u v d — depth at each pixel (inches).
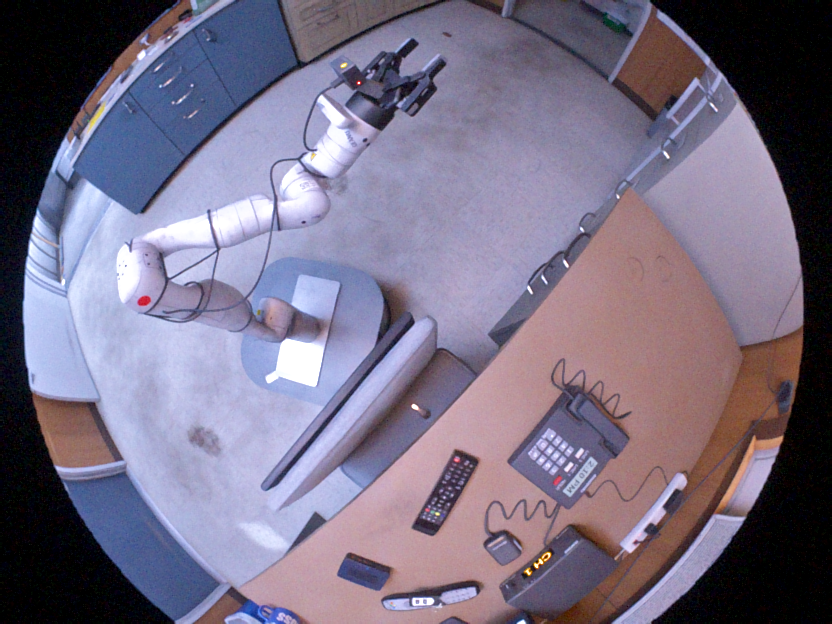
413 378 29.38
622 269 27.19
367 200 58.87
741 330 25.89
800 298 7.65
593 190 59.84
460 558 23.43
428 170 59.85
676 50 31.74
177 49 30.60
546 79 64.64
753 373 21.92
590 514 23.87
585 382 25.72
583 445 23.40
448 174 59.76
